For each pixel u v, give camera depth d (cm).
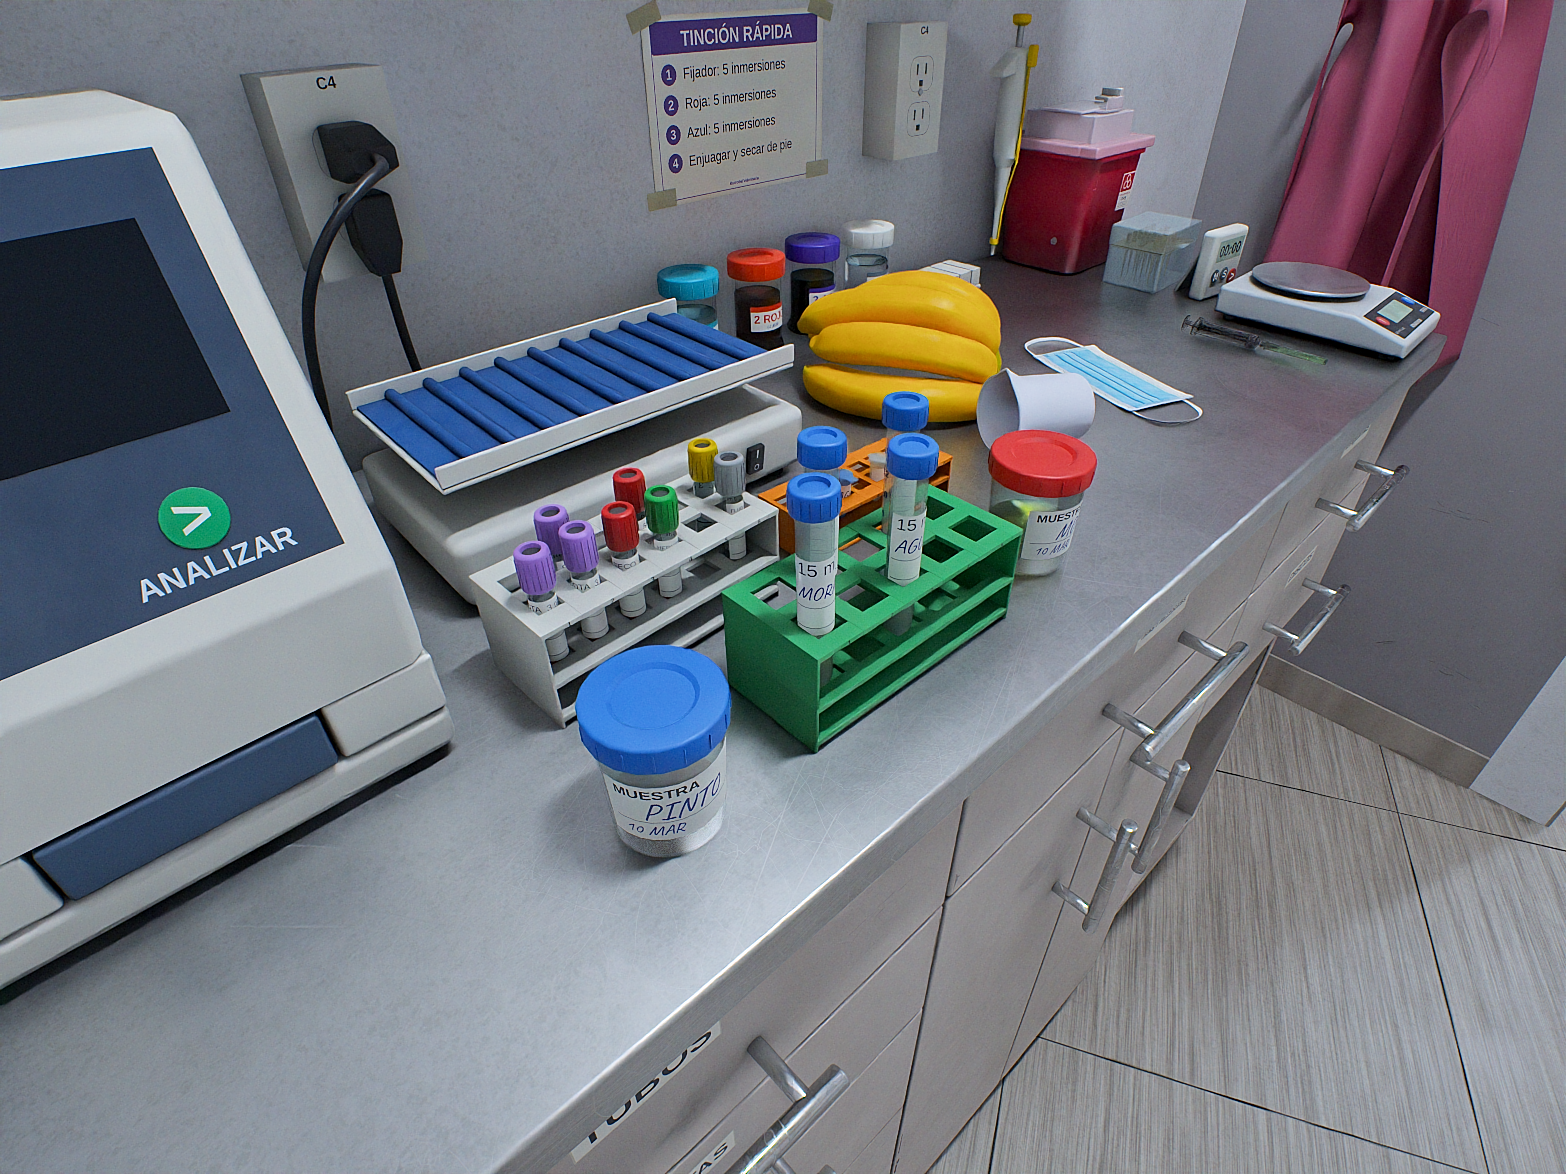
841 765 38.5
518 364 55.9
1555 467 119.5
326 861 34.6
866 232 79.4
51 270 26.3
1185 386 72.0
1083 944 97.2
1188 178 135.3
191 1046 28.5
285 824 34.4
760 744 39.6
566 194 64.7
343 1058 28.2
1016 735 41.4
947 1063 73.1
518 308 66.2
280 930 32.1
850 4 74.9
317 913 32.7
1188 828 142.3
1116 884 94.1
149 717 28.7
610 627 42.5
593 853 34.8
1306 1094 107.8
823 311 69.1
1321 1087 108.4
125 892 30.8
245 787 32.2
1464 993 117.8
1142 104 115.9
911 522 37.5
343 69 47.7
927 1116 78.1
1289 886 132.8
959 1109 89.2
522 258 64.6
